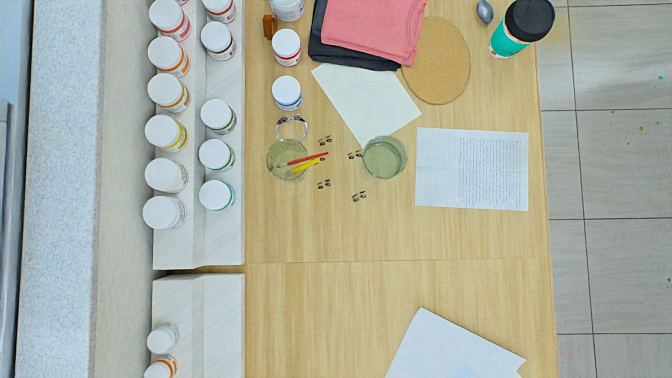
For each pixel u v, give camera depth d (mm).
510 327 811
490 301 816
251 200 836
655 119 1624
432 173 840
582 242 1580
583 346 1544
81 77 543
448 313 814
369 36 828
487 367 803
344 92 856
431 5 873
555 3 1669
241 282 790
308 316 814
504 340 809
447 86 848
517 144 845
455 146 845
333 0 842
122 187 651
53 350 510
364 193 837
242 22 842
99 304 580
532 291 818
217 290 785
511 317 813
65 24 550
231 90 821
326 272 822
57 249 522
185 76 757
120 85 650
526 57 862
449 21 861
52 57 545
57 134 536
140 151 716
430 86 848
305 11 873
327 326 812
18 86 526
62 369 508
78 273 519
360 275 821
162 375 664
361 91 856
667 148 1613
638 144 1615
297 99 805
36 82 542
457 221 831
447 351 807
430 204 834
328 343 809
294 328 812
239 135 813
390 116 851
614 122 1623
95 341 526
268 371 805
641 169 1605
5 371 499
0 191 504
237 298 783
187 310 718
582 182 1601
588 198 1595
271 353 808
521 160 842
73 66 544
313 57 849
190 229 731
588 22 1661
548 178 1603
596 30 1658
